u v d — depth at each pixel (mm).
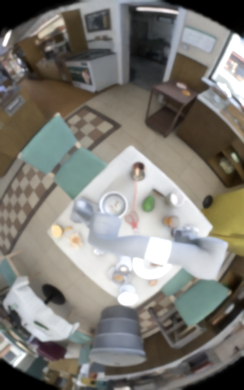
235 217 707
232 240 614
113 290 588
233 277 1044
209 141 1064
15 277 840
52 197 1455
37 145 626
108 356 353
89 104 1689
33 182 1501
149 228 639
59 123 649
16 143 1336
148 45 1434
